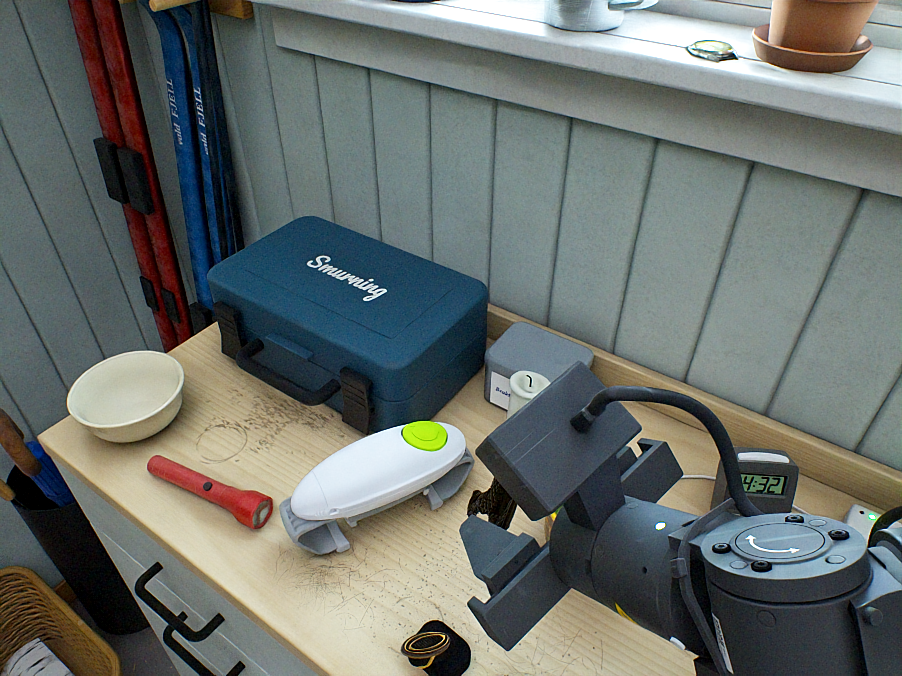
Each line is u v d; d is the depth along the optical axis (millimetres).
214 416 828
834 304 645
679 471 400
